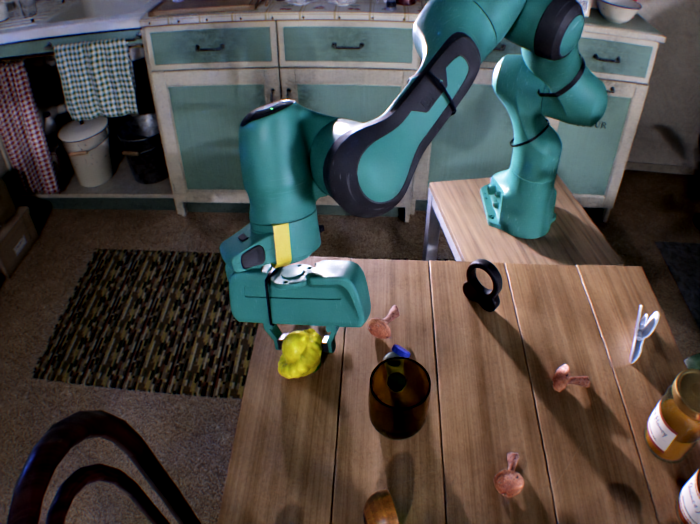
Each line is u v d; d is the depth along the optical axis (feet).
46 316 5.938
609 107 6.395
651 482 2.032
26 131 6.592
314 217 2.186
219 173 6.965
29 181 7.083
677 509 1.927
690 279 6.658
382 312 2.781
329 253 6.937
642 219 7.669
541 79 3.200
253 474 2.080
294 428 2.254
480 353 2.585
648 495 1.988
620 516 1.928
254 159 2.004
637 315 2.776
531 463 2.133
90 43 5.709
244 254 2.062
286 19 5.609
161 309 6.096
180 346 5.693
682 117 8.097
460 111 6.541
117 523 4.146
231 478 2.060
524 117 3.582
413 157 1.981
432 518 1.957
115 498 4.323
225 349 5.690
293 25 5.712
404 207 7.440
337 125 2.081
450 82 2.013
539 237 4.074
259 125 1.968
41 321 5.872
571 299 2.868
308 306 2.292
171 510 2.493
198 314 6.060
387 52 5.887
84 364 5.422
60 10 6.239
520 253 3.934
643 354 2.568
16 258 6.533
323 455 2.160
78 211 7.558
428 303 2.835
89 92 6.111
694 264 6.894
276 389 2.404
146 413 5.038
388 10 5.621
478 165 7.013
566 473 2.090
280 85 6.206
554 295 2.891
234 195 7.152
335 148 1.907
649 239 7.305
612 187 7.112
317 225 2.221
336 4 5.671
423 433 2.249
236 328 5.922
